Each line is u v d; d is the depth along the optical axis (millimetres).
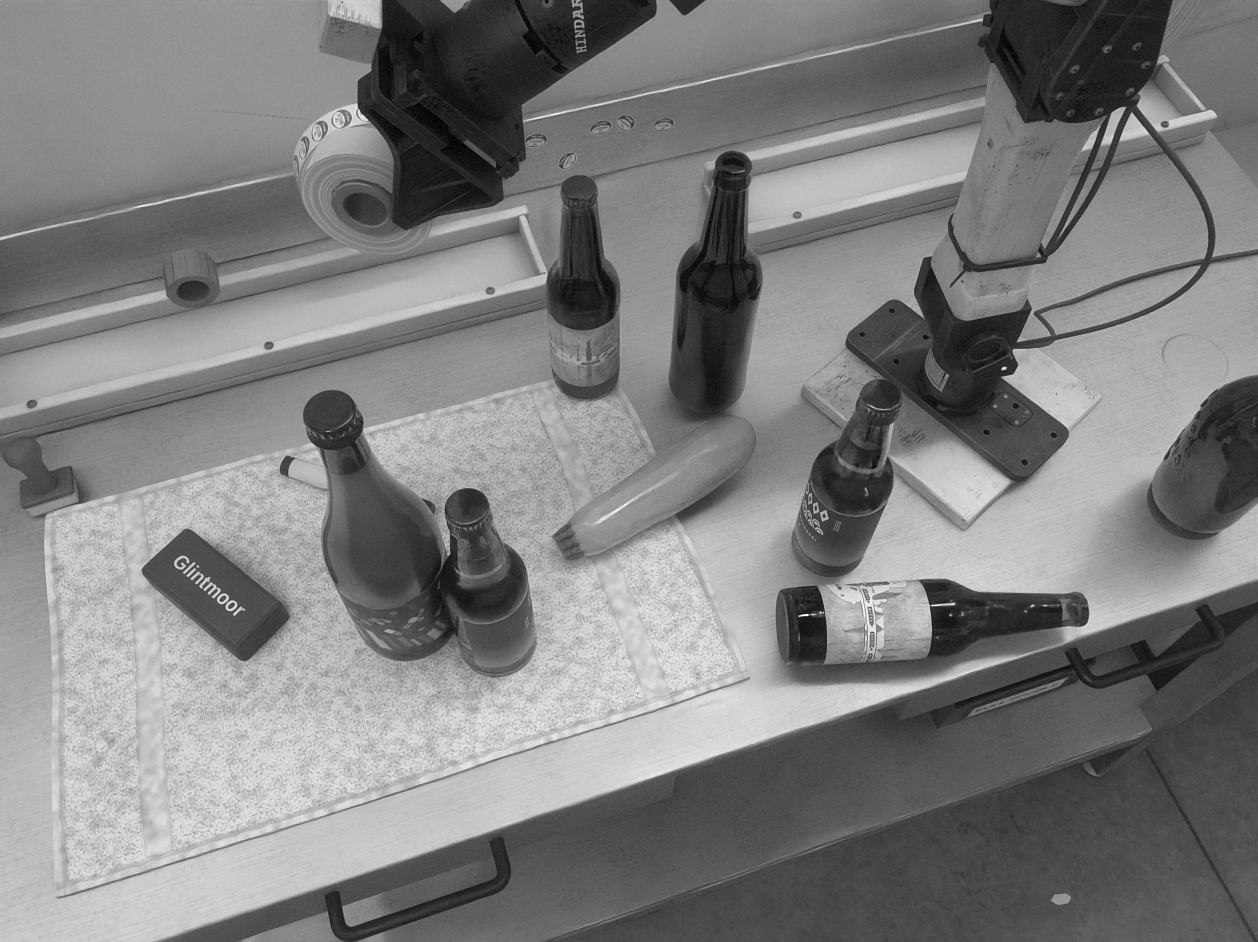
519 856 1409
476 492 685
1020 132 677
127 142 962
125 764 819
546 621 878
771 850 1414
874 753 1478
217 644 866
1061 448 968
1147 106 1169
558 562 904
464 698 846
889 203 1076
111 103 927
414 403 988
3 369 989
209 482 941
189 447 963
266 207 1029
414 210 659
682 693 849
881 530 926
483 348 1019
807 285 1059
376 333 996
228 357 968
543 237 1088
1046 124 666
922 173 1118
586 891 1388
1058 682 1480
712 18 1051
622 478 944
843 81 1129
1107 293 1056
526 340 1024
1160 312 1045
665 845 1417
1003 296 816
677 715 845
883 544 919
